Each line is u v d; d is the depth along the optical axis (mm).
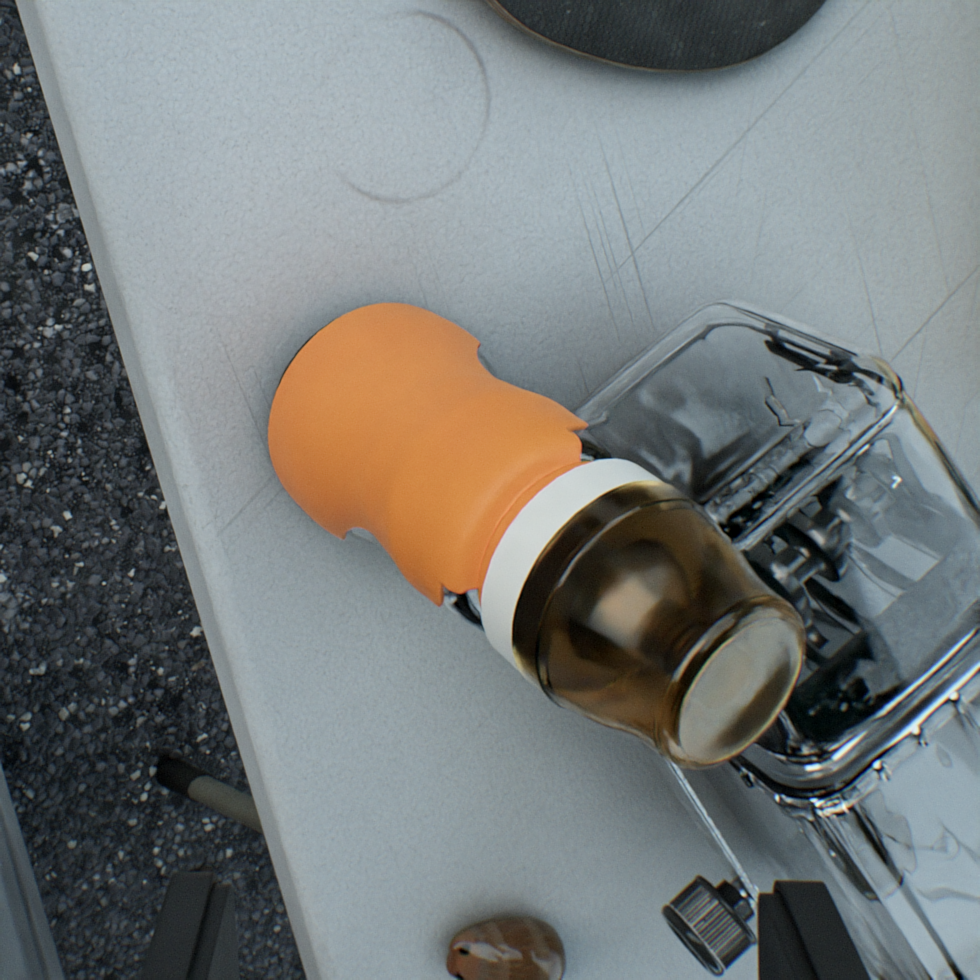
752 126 473
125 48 395
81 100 395
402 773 487
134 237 409
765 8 452
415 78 427
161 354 421
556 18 423
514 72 438
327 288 434
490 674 490
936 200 508
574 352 470
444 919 509
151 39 397
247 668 457
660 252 473
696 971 558
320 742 472
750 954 566
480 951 499
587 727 511
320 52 415
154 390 426
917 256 511
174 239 413
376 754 481
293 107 416
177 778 1291
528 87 441
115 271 415
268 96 412
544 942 502
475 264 450
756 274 489
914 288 514
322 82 417
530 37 437
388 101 426
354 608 465
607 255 466
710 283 483
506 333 460
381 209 434
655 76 456
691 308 483
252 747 473
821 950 148
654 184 465
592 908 532
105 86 395
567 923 529
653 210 468
